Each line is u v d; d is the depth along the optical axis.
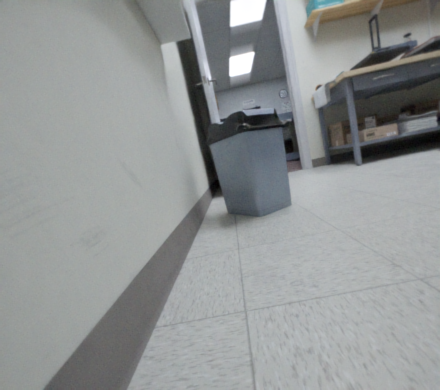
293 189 1.579
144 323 0.411
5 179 0.219
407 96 2.663
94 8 0.489
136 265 0.434
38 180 0.256
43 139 0.275
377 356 0.282
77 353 0.254
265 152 1.034
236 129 0.982
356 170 1.833
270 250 0.660
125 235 0.417
